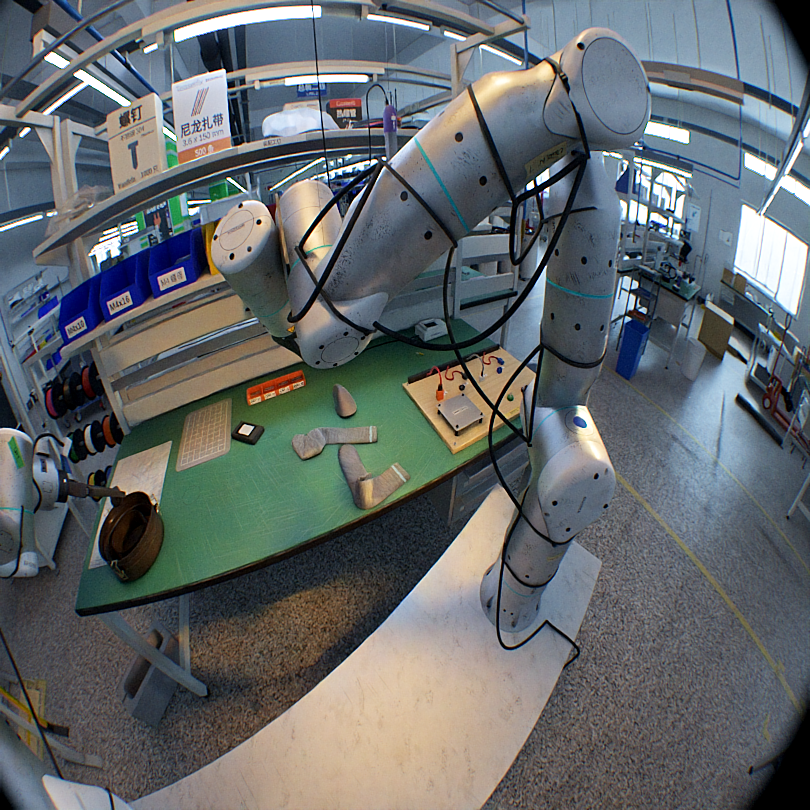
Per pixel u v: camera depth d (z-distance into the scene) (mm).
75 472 1022
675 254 4754
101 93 2704
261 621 1161
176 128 520
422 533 1510
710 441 1560
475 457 812
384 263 285
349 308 311
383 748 378
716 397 1964
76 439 983
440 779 325
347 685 471
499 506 769
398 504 734
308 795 304
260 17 475
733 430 1551
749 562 707
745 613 532
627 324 2328
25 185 2151
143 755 542
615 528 1315
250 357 1117
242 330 1054
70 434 981
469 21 669
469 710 416
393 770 346
